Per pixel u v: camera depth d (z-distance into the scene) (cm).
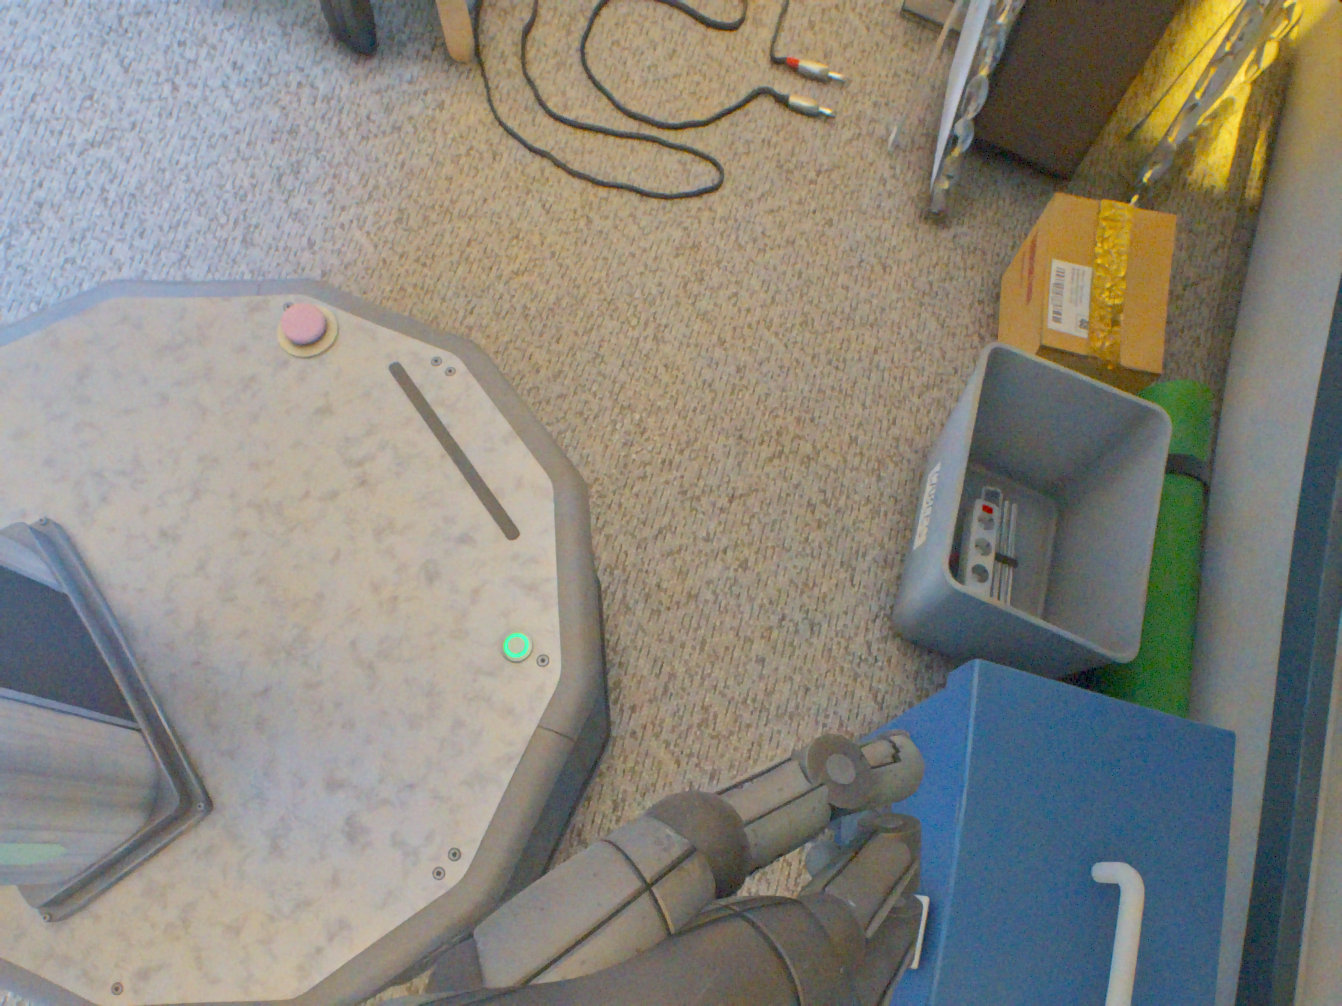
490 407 40.0
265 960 35.3
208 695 36.8
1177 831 37.9
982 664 38.2
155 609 37.1
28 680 28.2
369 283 68.5
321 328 39.1
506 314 69.0
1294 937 46.7
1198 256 76.3
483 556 38.8
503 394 40.2
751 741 65.0
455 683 37.8
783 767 14.6
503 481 39.4
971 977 36.0
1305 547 52.8
